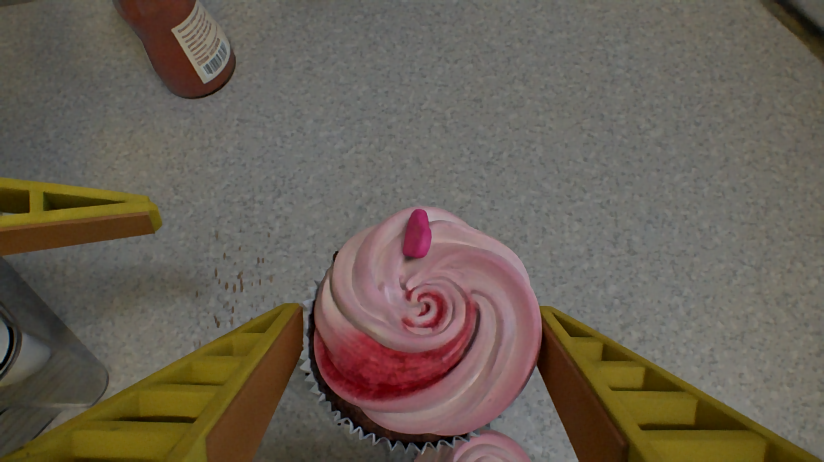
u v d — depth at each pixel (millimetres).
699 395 106
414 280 154
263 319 151
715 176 387
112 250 403
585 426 111
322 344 160
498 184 398
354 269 154
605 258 371
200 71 422
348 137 422
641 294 360
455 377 139
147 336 376
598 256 372
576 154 402
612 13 447
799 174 382
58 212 155
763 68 416
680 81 418
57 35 487
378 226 158
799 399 328
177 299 384
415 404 139
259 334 139
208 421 96
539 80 428
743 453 91
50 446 89
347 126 426
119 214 159
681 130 402
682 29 436
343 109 432
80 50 478
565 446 330
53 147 442
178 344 372
